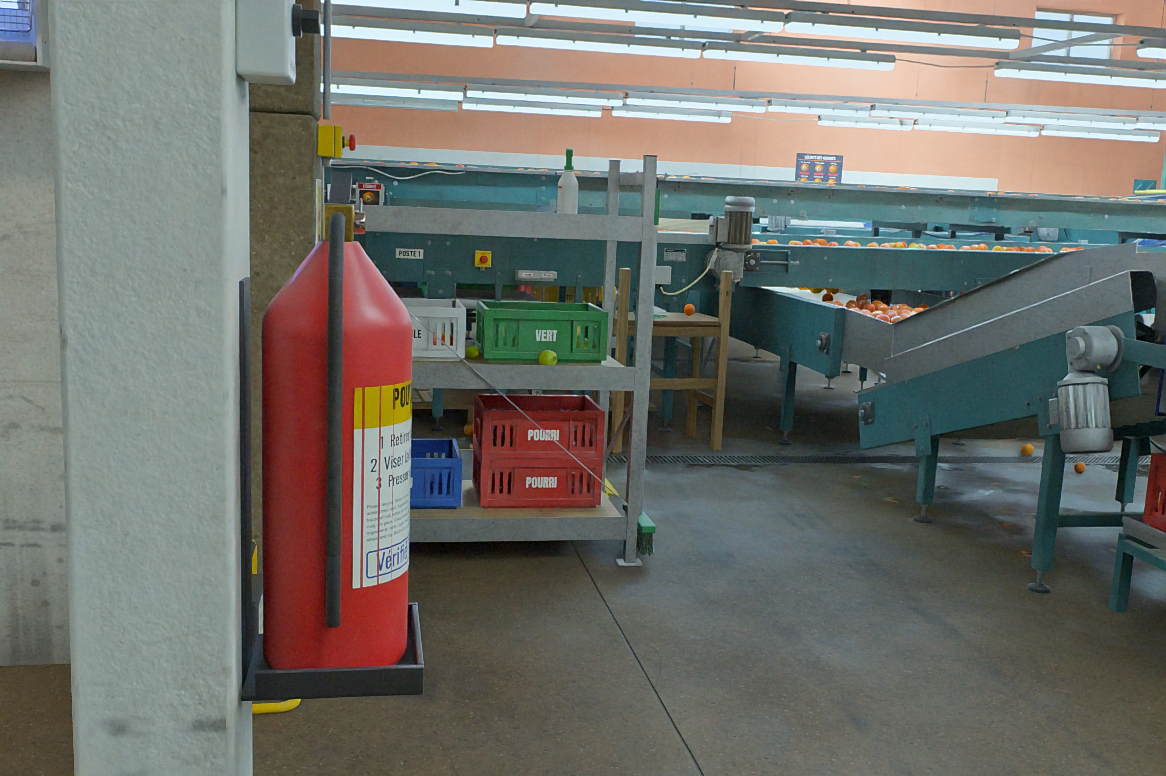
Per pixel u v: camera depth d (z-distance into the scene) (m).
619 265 5.465
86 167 1.027
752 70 11.534
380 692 1.151
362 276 1.133
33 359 2.504
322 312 1.100
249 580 1.206
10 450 2.528
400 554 1.188
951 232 7.130
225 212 1.058
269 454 1.143
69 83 1.013
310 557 1.135
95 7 1.006
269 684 1.128
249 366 1.179
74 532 1.082
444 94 8.454
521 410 3.568
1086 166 12.414
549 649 2.851
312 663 1.154
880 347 4.633
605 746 2.354
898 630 3.091
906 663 2.864
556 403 3.877
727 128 11.590
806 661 2.848
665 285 5.521
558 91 8.608
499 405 3.839
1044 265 3.534
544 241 5.377
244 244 1.163
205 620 1.120
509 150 11.218
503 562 3.518
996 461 5.335
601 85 8.685
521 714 2.483
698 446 5.362
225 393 1.086
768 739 2.418
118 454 1.077
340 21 6.255
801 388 7.277
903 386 4.325
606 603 3.202
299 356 1.103
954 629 3.117
